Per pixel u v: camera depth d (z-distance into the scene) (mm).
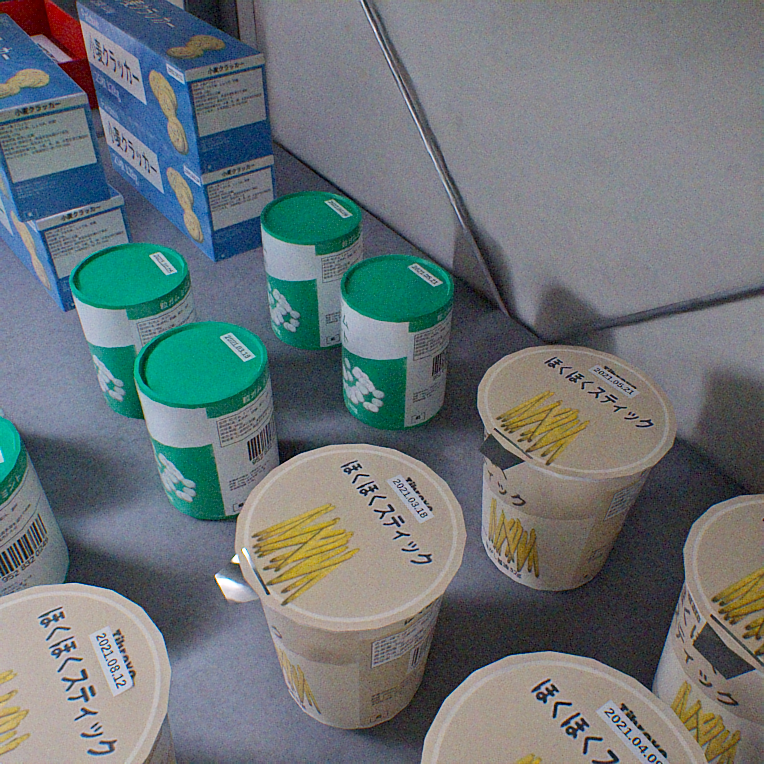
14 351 498
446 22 492
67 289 520
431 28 505
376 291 415
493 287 540
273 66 702
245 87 517
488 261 546
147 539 388
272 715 322
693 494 416
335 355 500
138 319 406
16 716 227
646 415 328
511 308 545
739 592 263
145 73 539
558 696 234
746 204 367
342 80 616
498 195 511
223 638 348
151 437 379
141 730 225
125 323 406
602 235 449
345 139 646
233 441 365
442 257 592
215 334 384
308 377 483
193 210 570
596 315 478
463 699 233
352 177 659
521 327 525
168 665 240
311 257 456
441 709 231
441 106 526
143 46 523
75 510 402
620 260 445
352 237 463
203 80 496
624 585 372
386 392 429
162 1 597
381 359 414
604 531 339
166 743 252
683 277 413
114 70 588
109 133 658
